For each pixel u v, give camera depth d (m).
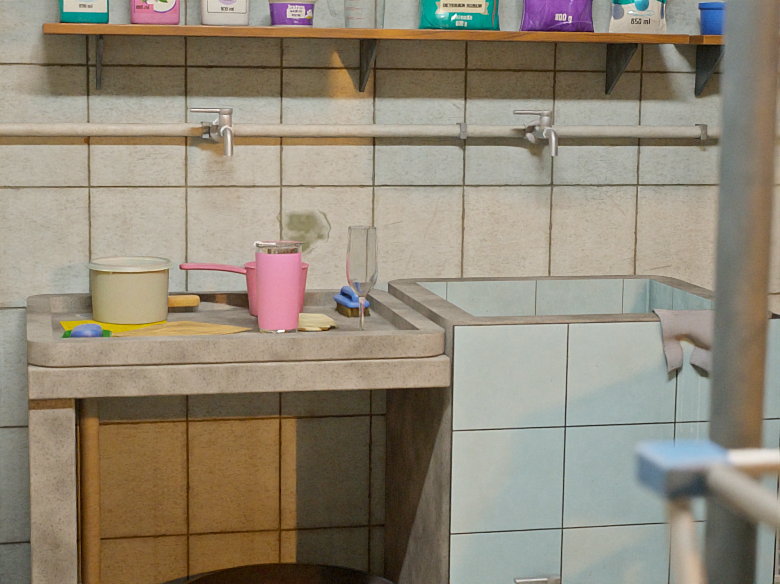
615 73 3.490
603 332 2.983
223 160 3.397
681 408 3.038
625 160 3.589
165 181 3.377
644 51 3.564
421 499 3.180
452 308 3.092
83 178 3.340
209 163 3.392
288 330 3.038
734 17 1.336
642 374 3.012
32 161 3.313
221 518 3.503
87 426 3.293
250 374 2.859
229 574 3.413
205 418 3.465
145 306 3.175
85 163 3.337
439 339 2.939
